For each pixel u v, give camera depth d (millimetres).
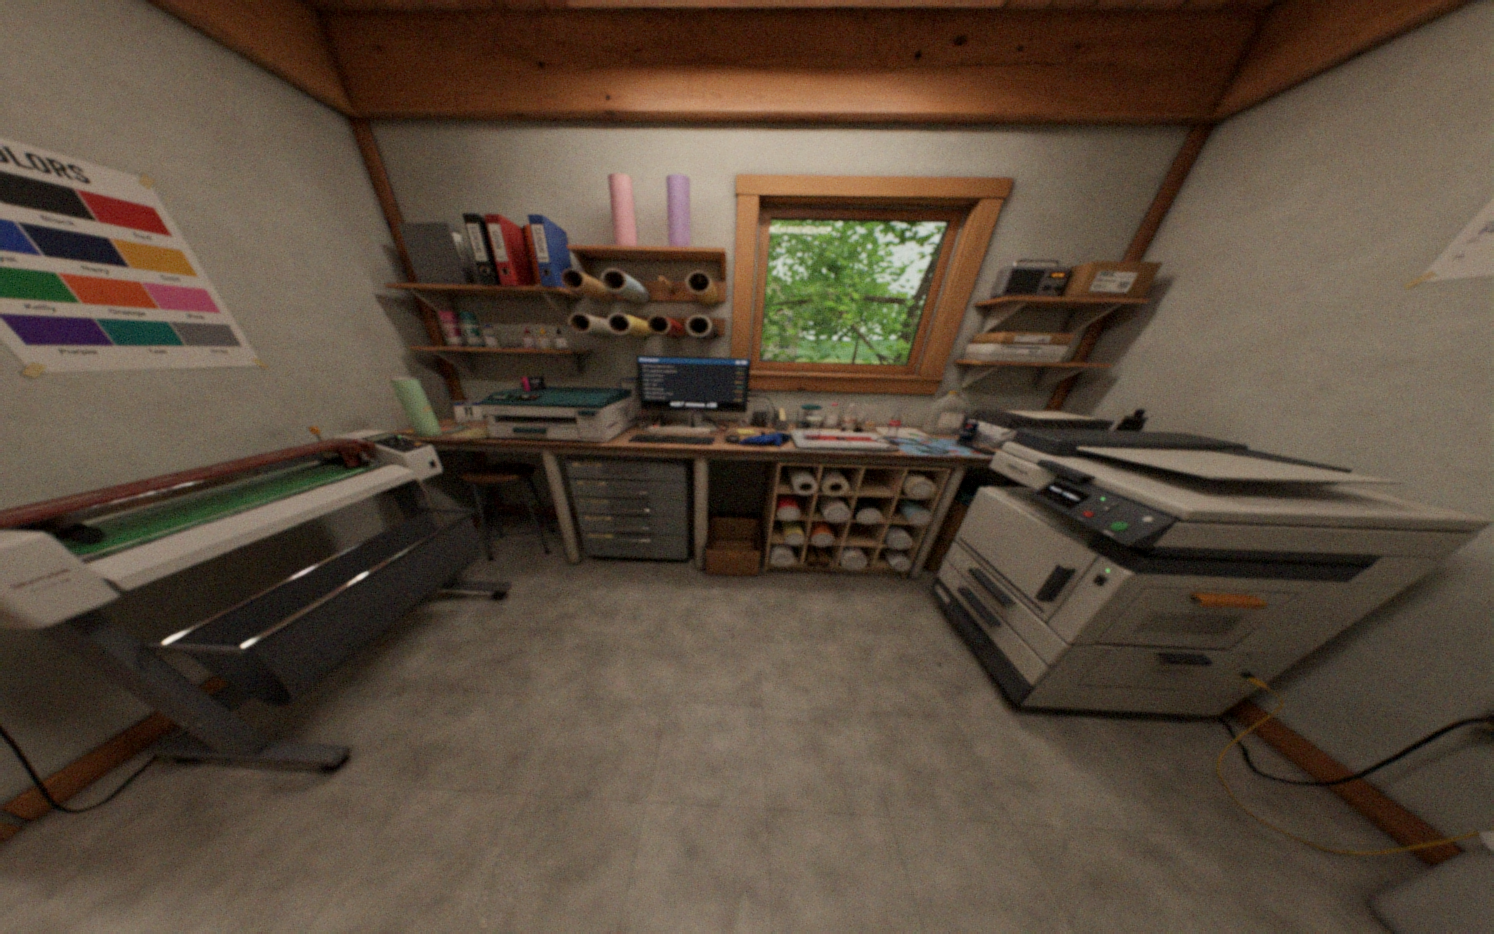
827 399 2040
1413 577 834
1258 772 1059
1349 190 1071
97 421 956
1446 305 911
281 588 983
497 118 1474
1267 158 1248
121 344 985
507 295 1793
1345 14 1054
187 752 977
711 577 1917
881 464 1610
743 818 935
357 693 1240
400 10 1297
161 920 749
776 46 1304
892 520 1753
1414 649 925
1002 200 1540
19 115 831
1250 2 1192
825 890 814
